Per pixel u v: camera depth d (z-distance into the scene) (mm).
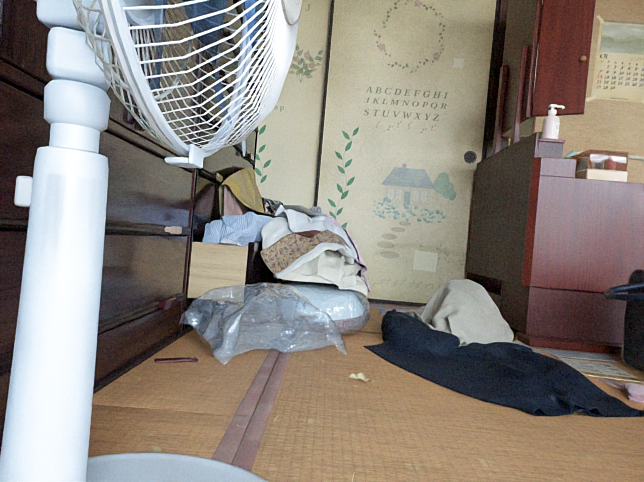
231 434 763
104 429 750
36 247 385
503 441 838
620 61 2586
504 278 2003
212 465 574
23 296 389
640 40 2586
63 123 394
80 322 396
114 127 905
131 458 577
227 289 1481
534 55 1992
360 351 1418
